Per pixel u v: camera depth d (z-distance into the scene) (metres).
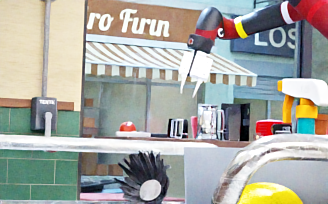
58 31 3.896
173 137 3.808
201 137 3.878
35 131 3.836
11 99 3.784
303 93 1.497
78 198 4.001
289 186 1.115
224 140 4.042
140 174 1.664
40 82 3.853
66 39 3.911
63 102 3.887
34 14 3.849
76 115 3.921
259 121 4.239
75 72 3.926
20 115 3.808
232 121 3.944
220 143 3.854
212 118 3.888
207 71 3.812
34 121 3.783
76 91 3.925
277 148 0.880
